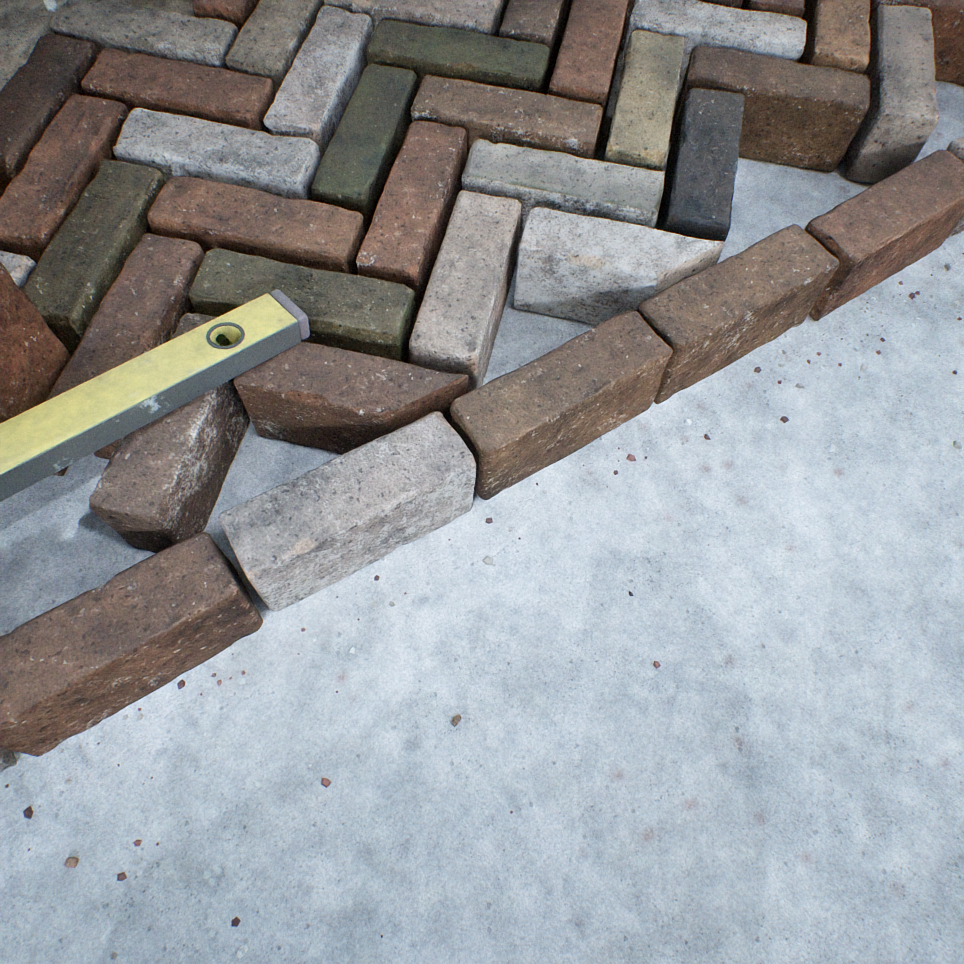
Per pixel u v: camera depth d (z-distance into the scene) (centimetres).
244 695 71.6
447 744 70.1
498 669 73.3
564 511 80.8
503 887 65.1
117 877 64.5
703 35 100.4
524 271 85.9
